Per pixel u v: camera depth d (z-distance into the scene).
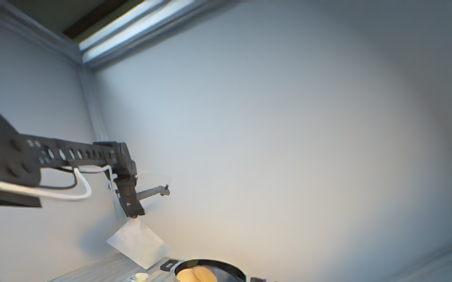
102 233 0.877
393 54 0.281
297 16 0.298
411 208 0.392
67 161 0.199
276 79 0.356
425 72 0.279
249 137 0.442
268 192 0.509
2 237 0.533
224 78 0.391
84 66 0.486
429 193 0.364
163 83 0.450
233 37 0.346
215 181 0.561
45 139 0.165
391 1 0.255
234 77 0.382
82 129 0.583
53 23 0.835
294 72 0.340
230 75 0.383
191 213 0.695
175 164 0.585
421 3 0.247
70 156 0.199
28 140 0.146
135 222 0.608
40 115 0.479
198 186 0.601
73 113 0.541
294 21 0.303
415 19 0.256
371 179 0.390
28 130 0.472
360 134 0.354
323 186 0.439
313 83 0.338
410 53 0.274
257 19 0.319
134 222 0.608
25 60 0.412
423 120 0.309
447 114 0.295
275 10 0.304
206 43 0.368
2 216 0.509
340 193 0.433
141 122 0.544
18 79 0.416
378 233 0.452
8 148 0.112
